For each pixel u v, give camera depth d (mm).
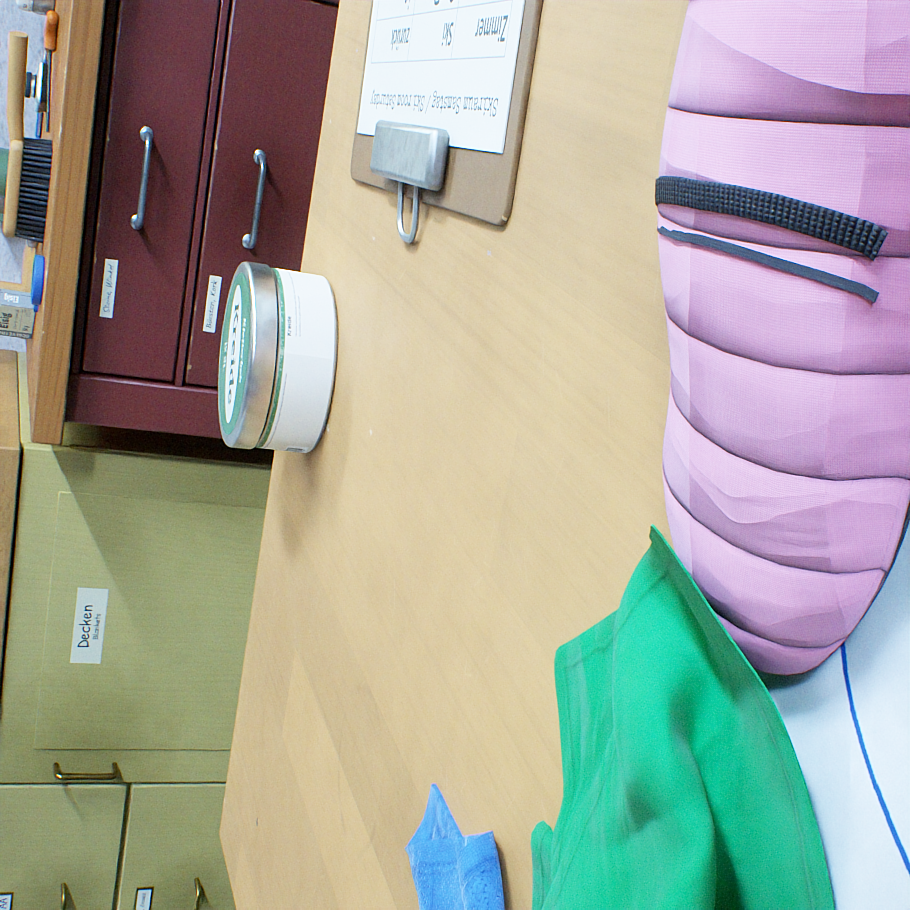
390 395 603
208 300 1868
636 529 377
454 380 526
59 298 1740
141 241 1808
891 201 234
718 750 325
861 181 236
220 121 1796
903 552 270
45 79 1990
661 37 384
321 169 756
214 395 1912
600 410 404
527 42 472
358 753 610
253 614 840
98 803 2182
